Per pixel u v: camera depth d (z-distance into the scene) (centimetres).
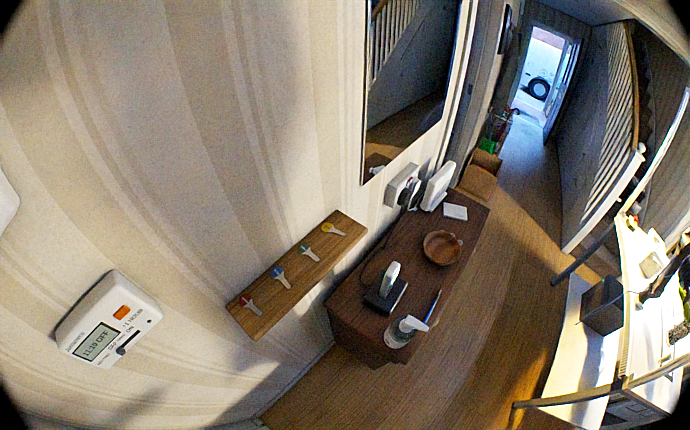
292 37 21.8
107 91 10.5
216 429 55.4
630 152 81.1
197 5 12.3
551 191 219.6
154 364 25.4
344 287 71.3
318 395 105.7
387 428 90.8
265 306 35.7
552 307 128.2
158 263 21.8
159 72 13.5
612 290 77.3
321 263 41.5
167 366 28.2
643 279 46.5
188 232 24.1
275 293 37.4
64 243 11.0
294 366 92.1
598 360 71.7
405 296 68.7
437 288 69.9
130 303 17.0
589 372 69.1
